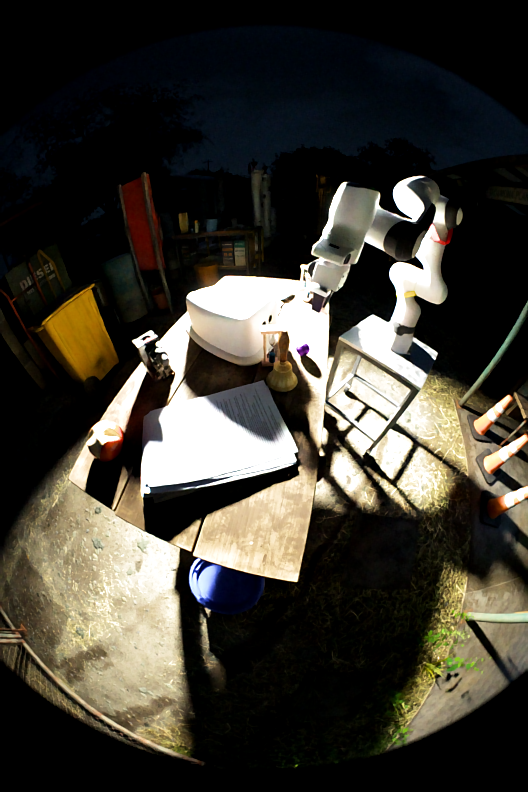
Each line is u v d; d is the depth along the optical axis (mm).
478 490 992
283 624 654
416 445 1288
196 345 666
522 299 2255
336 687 323
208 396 515
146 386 554
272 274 3245
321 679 383
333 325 2209
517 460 1059
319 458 427
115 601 622
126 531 923
